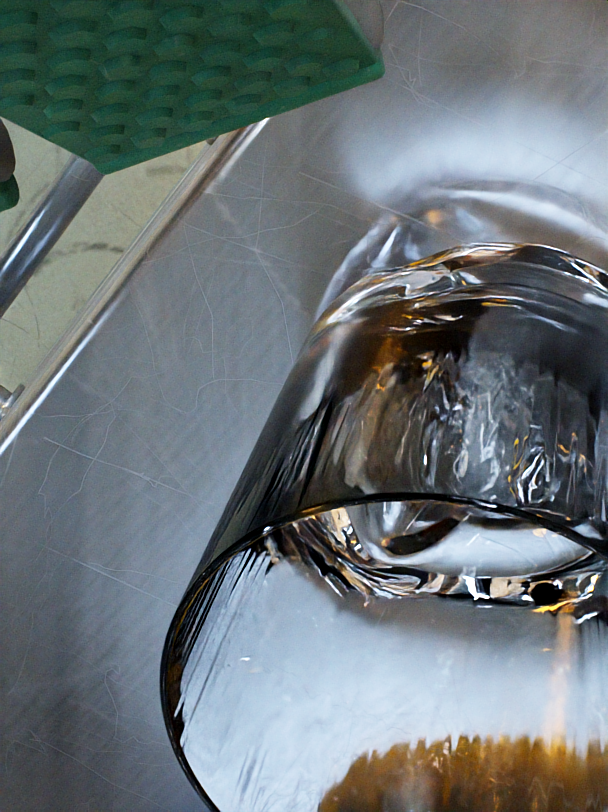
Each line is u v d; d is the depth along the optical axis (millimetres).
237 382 294
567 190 261
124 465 309
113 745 350
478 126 258
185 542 316
